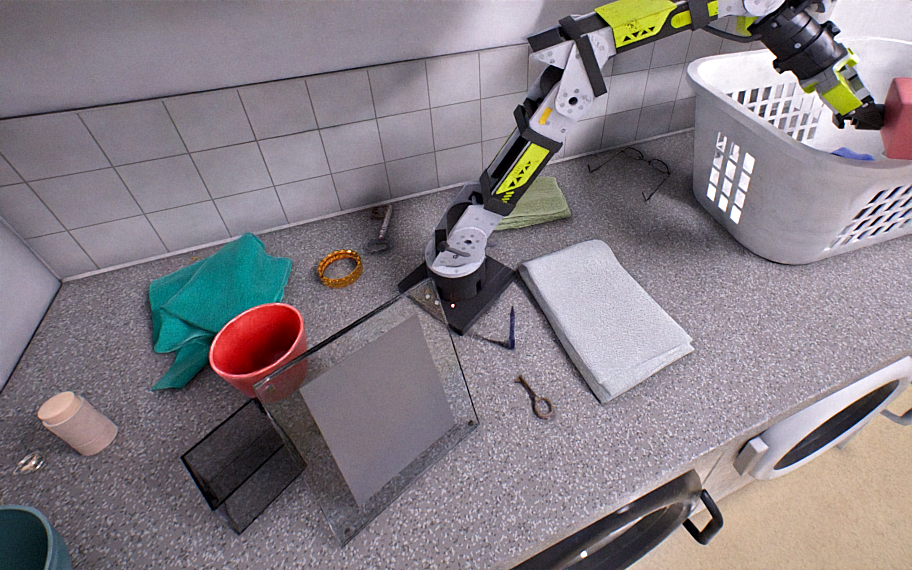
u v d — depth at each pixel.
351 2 0.697
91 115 0.641
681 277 0.771
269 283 0.718
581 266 0.759
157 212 0.754
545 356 0.651
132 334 0.678
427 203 0.925
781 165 0.677
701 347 0.664
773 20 0.523
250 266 0.716
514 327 0.633
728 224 0.851
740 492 1.280
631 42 0.505
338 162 0.833
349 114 0.789
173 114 0.680
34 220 0.691
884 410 1.106
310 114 0.762
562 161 1.049
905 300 0.736
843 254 0.816
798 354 0.656
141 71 0.641
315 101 0.753
